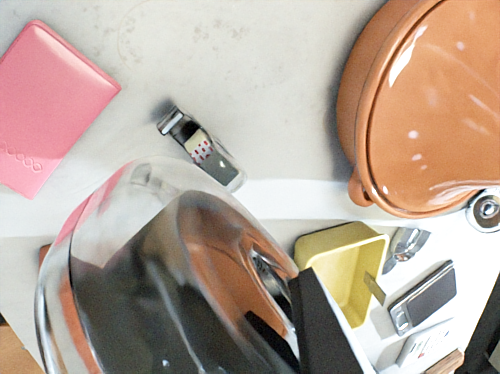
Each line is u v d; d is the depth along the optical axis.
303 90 0.447
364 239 0.530
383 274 0.673
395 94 0.399
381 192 0.473
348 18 0.423
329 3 0.407
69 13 0.323
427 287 0.733
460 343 1.016
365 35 0.425
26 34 0.306
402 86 0.395
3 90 0.319
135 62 0.366
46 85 0.332
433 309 0.792
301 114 0.461
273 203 0.509
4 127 0.334
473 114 0.377
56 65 0.328
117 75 0.366
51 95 0.338
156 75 0.380
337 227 0.564
